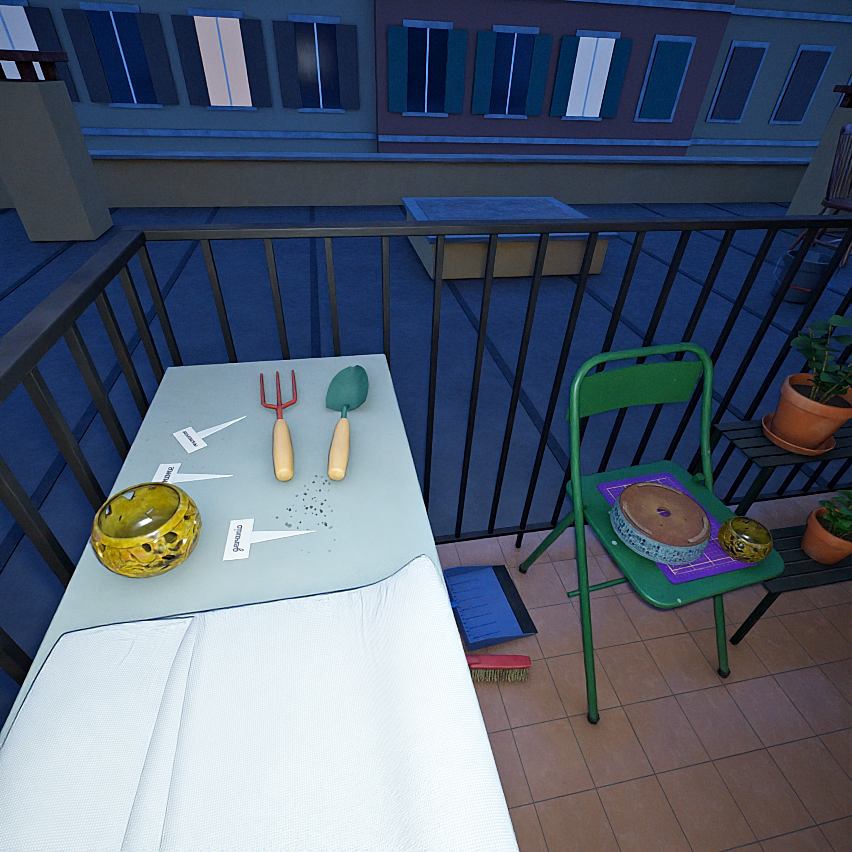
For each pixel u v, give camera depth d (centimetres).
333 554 52.1
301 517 56.2
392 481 61.6
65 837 31.2
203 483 60.1
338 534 54.4
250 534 53.8
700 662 131.5
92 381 63.2
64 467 184.6
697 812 104.6
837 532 124.6
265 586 48.7
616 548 105.0
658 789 107.8
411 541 53.9
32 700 38.4
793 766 112.3
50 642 43.3
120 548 45.0
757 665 131.4
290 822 32.4
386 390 78.7
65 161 370.1
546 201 461.4
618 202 594.6
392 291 339.1
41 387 51.5
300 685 39.5
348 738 36.5
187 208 503.4
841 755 114.5
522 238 349.1
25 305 299.8
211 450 65.2
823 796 107.8
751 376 259.6
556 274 376.1
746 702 123.5
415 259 396.7
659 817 103.7
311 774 34.6
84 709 37.2
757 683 127.5
